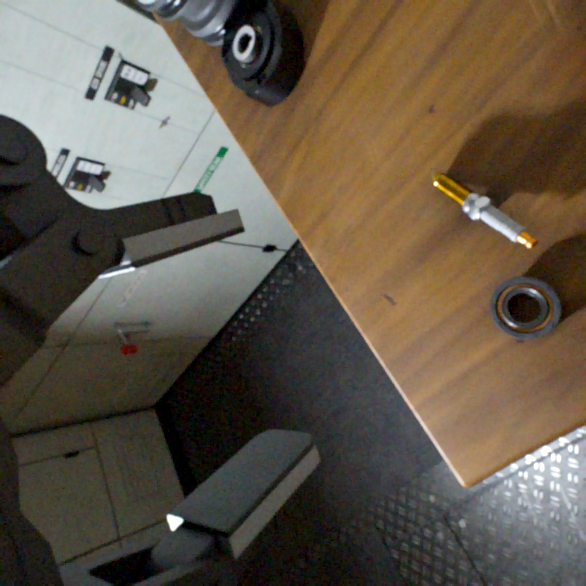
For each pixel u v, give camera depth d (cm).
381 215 34.3
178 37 52.6
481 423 29.0
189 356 175.8
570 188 26.7
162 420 197.4
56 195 9.6
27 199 9.2
